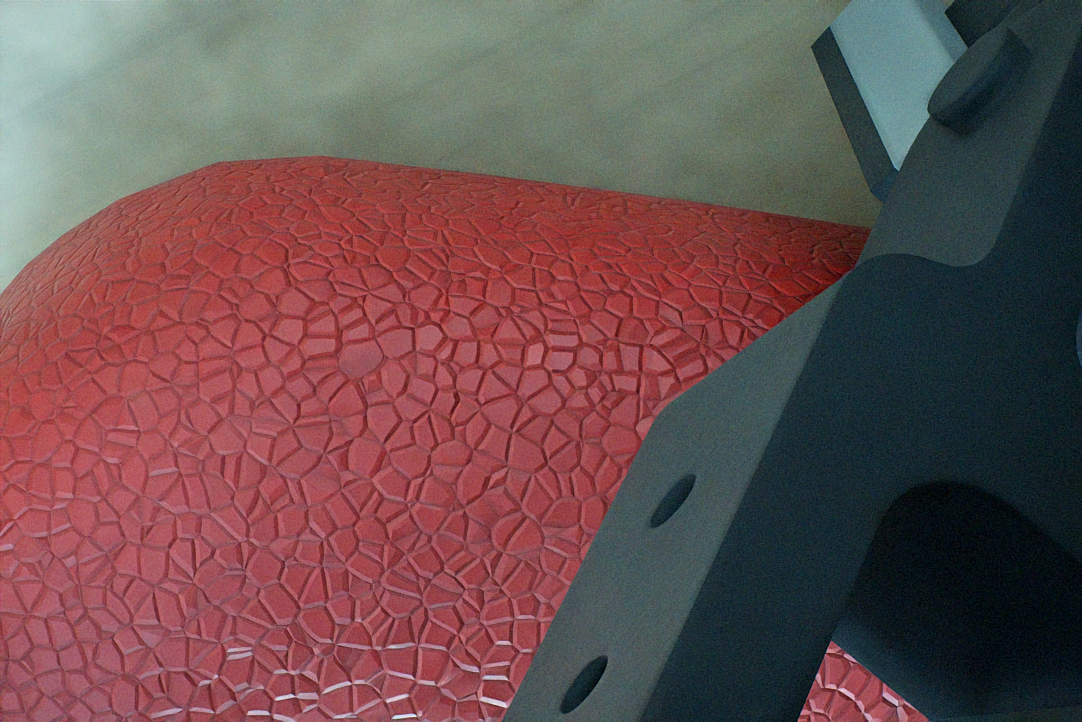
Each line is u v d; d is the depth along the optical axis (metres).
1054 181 0.111
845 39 0.156
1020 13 0.146
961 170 0.117
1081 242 0.110
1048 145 0.112
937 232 0.114
